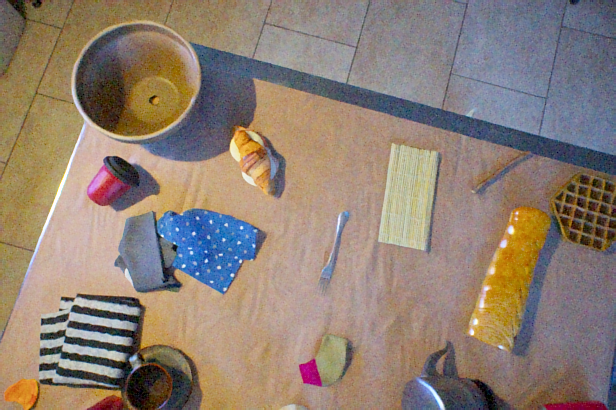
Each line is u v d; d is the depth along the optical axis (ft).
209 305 3.173
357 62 6.688
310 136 3.397
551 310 3.190
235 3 6.840
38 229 6.208
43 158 6.387
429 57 6.715
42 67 6.627
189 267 3.163
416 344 3.140
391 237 3.233
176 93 3.412
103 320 3.045
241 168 3.217
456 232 3.281
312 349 3.128
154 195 3.307
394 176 3.319
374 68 6.674
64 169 6.361
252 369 3.101
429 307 3.186
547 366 3.124
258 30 6.765
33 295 3.173
